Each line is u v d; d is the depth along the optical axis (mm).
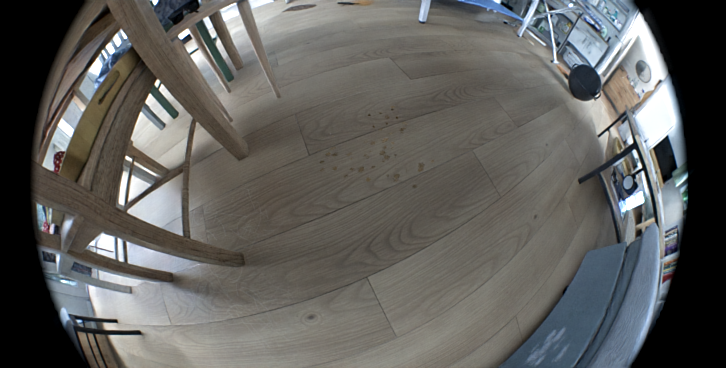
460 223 488
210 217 490
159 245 183
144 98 188
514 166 558
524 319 351
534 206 499
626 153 206
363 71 725
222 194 521
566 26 901
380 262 454
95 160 75
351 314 403
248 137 601
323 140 589
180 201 507
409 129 606
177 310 354
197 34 387
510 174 546
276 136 599
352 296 421
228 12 1214
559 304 290
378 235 481
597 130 725
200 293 394
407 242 473
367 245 471
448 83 710
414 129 606
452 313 393
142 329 263
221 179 540
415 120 621
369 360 349
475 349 338
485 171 551
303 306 408
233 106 668
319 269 447
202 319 359
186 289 391
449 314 392
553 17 1018
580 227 449
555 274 394
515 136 612
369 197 519
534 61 966
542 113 690
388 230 485
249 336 360
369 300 417
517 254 442
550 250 432
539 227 469
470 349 340
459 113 642
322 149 576
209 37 491
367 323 393
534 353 206
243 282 423
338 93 670
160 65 181
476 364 314
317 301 415
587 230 438
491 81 746
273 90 628
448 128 611
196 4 274
